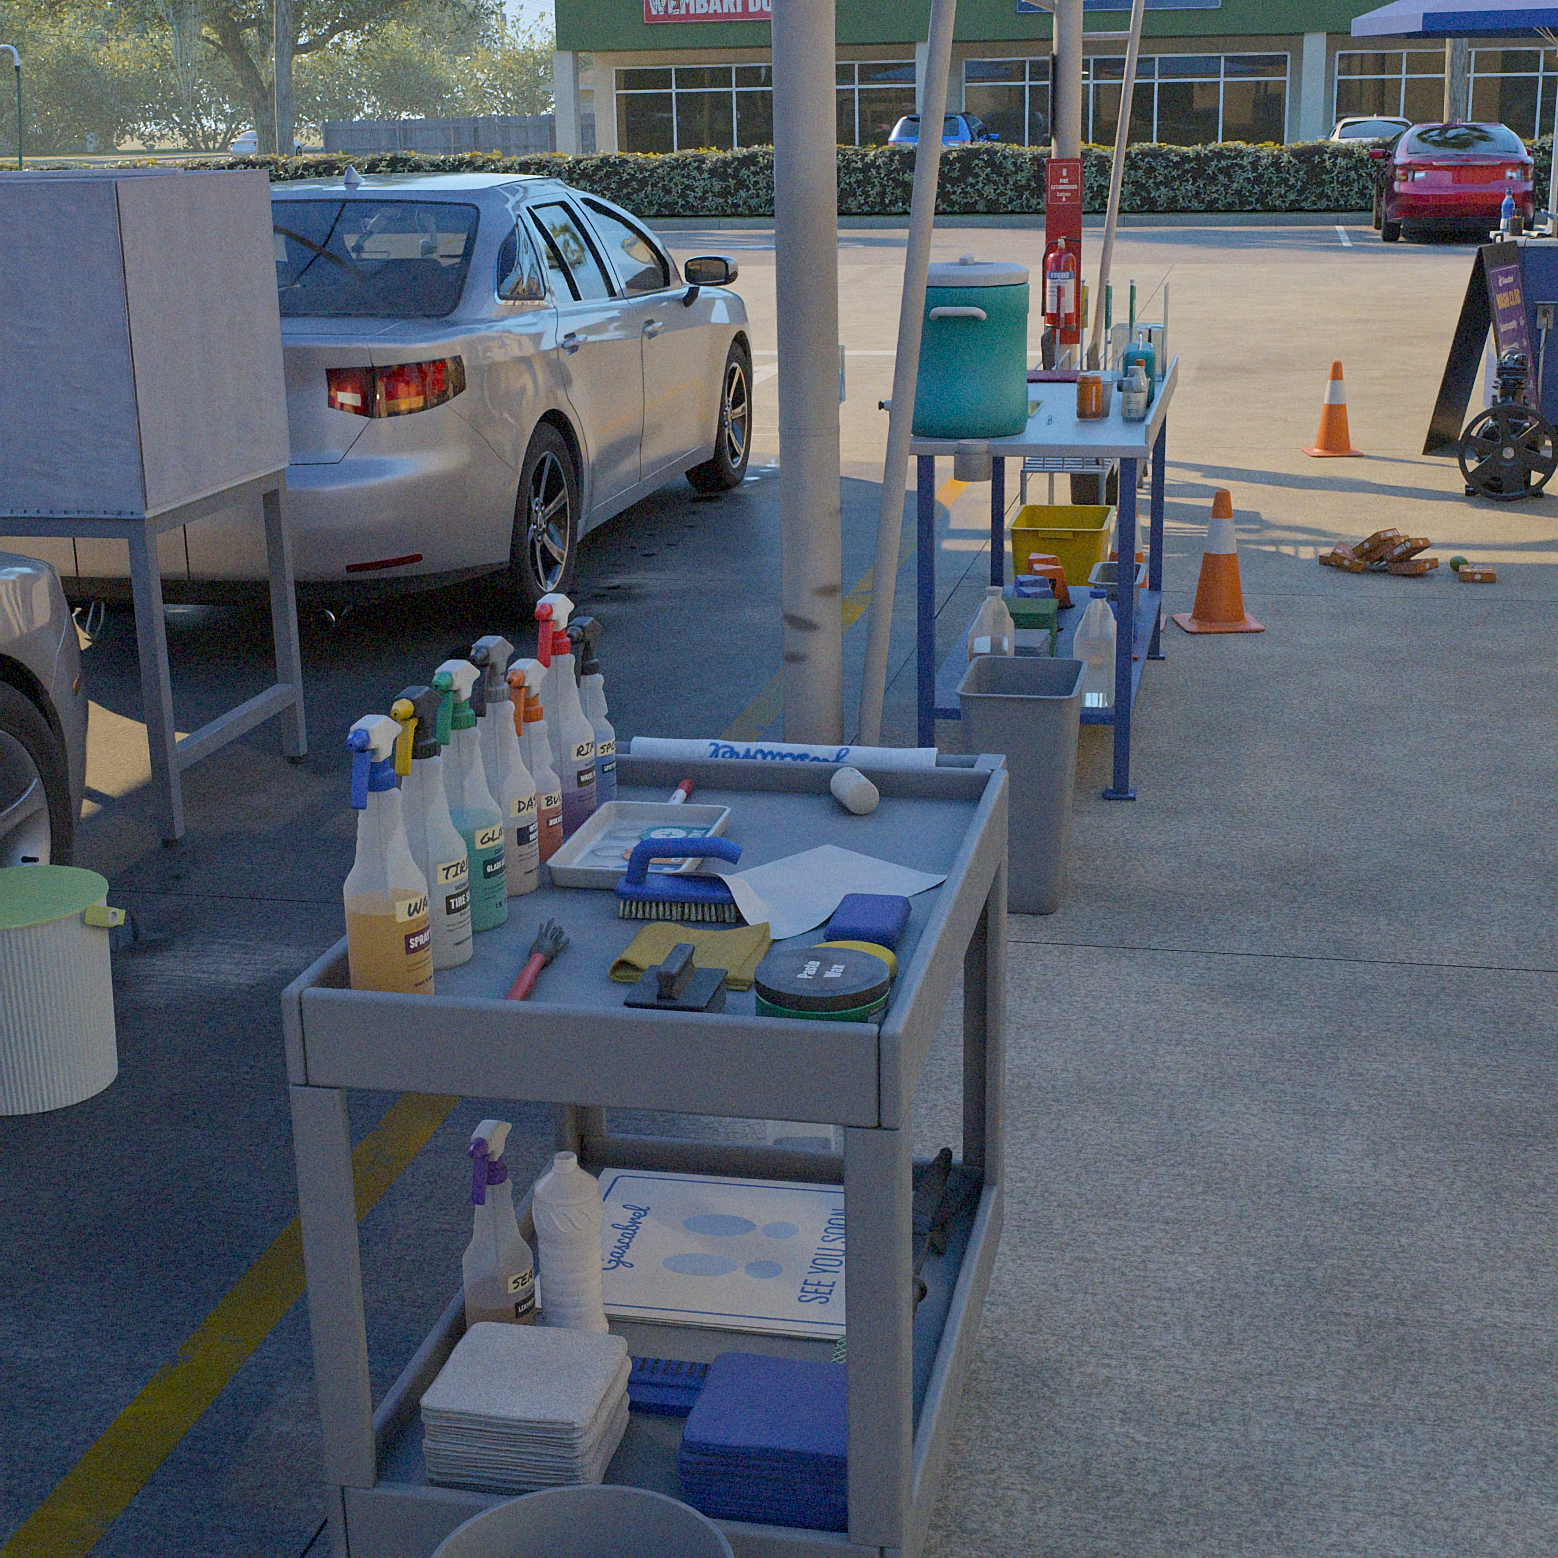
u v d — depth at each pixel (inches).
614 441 338.67
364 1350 94.83
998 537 282.43
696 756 124.55
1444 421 446.04
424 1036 89.48
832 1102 86.56
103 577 277.74
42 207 199.71
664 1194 125.01
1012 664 200.32
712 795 120.57
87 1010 158.94
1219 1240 137.54
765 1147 127.59
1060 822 190.82
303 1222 93.19
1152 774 233.70
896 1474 90.66
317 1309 94.25
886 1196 87.21
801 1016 87.03
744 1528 93.18
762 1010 88.35
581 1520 89.40
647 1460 100.79
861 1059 85.79
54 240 200.39
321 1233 93.13
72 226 199.69
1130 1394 121.25
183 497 213.26
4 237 201.36
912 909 102.81
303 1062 91.11
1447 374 435.99
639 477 356.48
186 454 213.31
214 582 274.81
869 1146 86.76
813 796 120.05
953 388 219.67
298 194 316.81
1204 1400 120.53
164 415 208.21
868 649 207.81
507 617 308.40
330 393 269.37
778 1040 86.30
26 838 181.05
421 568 278.63
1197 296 816.67
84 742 190.99
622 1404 102.25
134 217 201.07
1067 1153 149.43
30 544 277.85
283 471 235.89
